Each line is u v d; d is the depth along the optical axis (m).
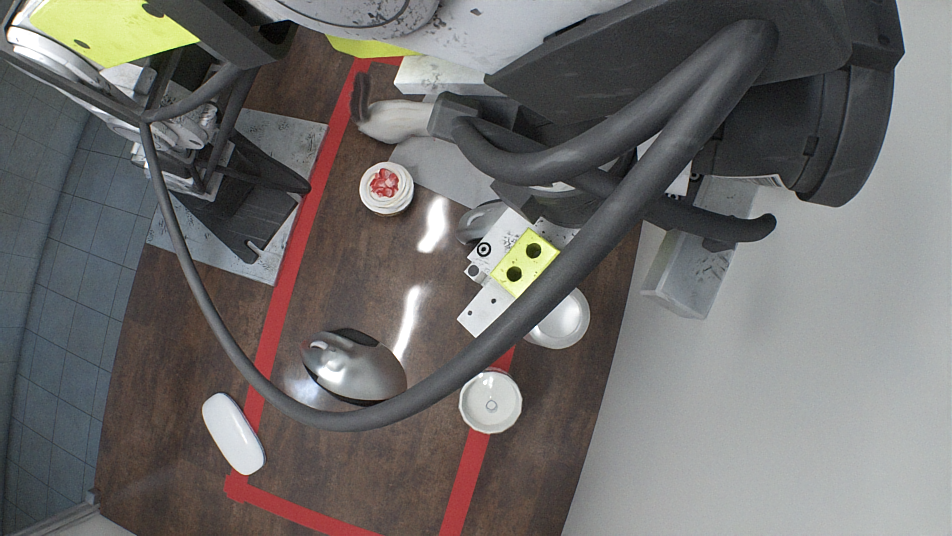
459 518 0.511
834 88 0.084
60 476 1.264
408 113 0.535
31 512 1.232
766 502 0.198
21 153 1.199
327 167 0.576
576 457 0.523
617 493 0.396
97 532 0.457
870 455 0.142
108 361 1.339
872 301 0.167
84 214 1.420
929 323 0.131
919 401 0.126
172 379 0.532
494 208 0.507
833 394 0.177
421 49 0.085
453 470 0.521
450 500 0.514
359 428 0.107
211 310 0.156
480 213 0.507
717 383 0.292
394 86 0.594
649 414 0.389
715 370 0.300
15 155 1.174
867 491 0.137
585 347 0.544
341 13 0.073
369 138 0.582
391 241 0.562
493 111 0.118
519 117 0.117
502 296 0.250
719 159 0.111
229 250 0.546
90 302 1.370
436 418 0.530
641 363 0.447
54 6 0.090
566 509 0.513
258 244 0.537
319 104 0.590
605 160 0.062
